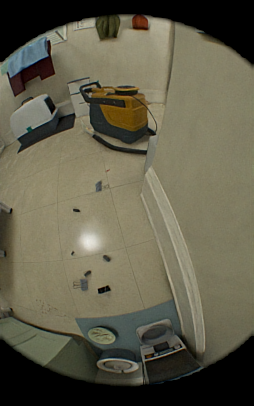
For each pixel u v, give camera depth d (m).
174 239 0.313
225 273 0.129
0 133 0.739
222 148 0.112
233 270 0.110
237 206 0.110
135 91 0.452
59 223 0.514
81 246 0.470
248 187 0.086
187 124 0.161
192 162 0.189
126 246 0.473
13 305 0.245
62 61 0.411
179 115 0.169
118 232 0.499
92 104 0.585
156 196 0.383
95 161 0.682
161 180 0.349
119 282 0.404
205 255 0.195
